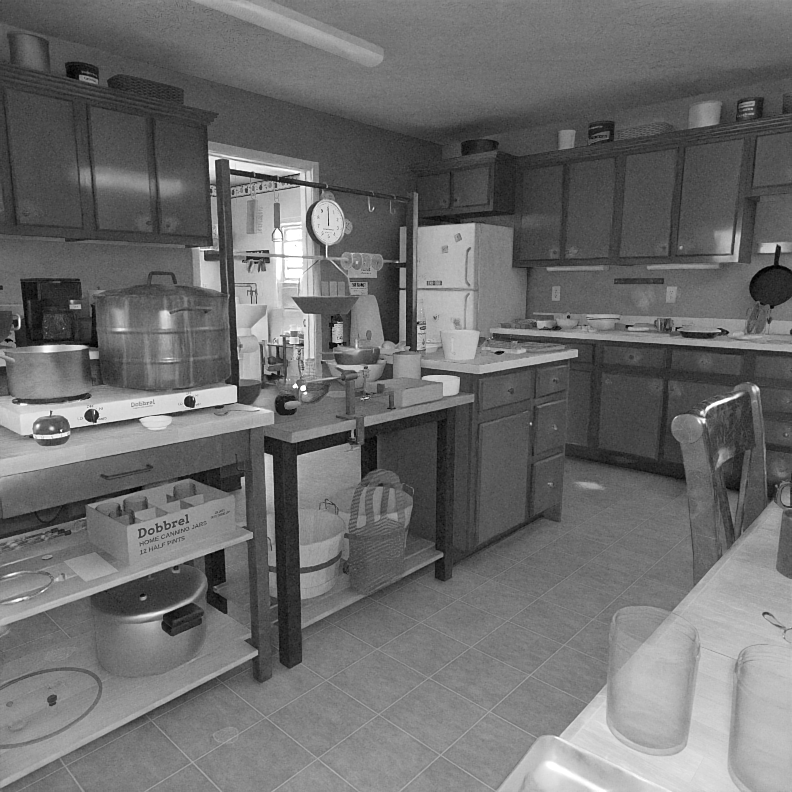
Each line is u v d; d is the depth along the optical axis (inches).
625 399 157.30
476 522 101.50
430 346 114.07
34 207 113.63
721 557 42.02
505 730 66.62
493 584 99.43
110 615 66.23
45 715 61.88
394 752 63.41
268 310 297.82
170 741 64.82
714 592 36.22
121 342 62.86
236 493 142.77
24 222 112.74
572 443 169.18
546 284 195.50
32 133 111.93
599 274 183.28
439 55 132.69
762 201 152.29
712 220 149.24
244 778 59.98
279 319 292.78
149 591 69.51
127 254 139.80
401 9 110.82
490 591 97.13
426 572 103.53
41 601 54.94
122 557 62.67
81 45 127.53
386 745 64.37
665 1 107.33
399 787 58.97
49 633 84.90
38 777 60.00
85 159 119.79
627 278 177.23
